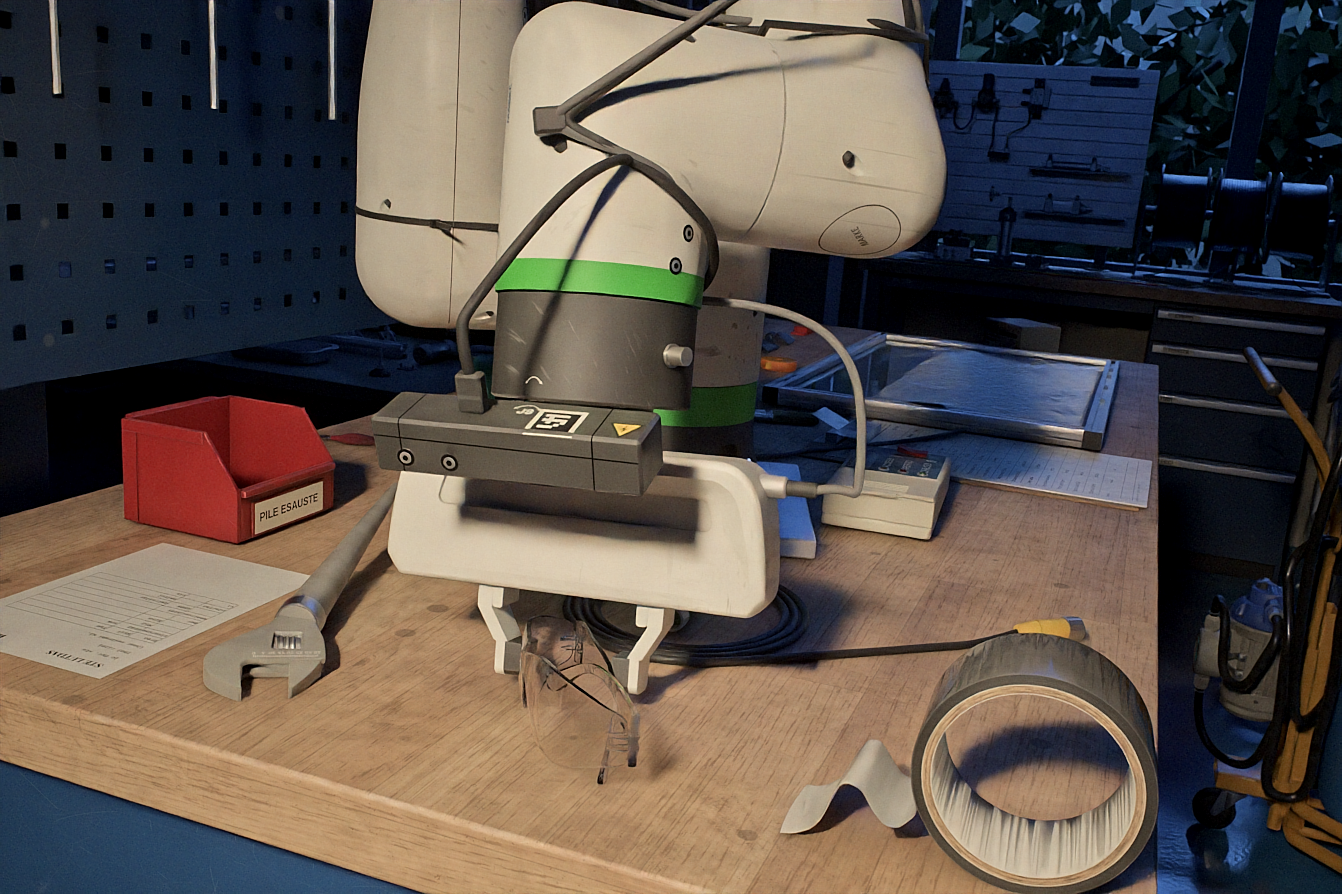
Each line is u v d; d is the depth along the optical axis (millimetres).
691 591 590
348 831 535
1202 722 2350
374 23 837
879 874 496
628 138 564
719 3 534
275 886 598
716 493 582
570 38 567
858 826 532
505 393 590
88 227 826
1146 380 1880
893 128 612
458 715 606
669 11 682
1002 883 491
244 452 933
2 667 620
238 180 954
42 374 810
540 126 556
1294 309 3716
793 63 601
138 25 840
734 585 584
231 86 931
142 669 630
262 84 962
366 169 854
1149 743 473
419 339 2757
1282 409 3798
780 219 617
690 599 591
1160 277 4092
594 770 562
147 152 5884
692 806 537
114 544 810
